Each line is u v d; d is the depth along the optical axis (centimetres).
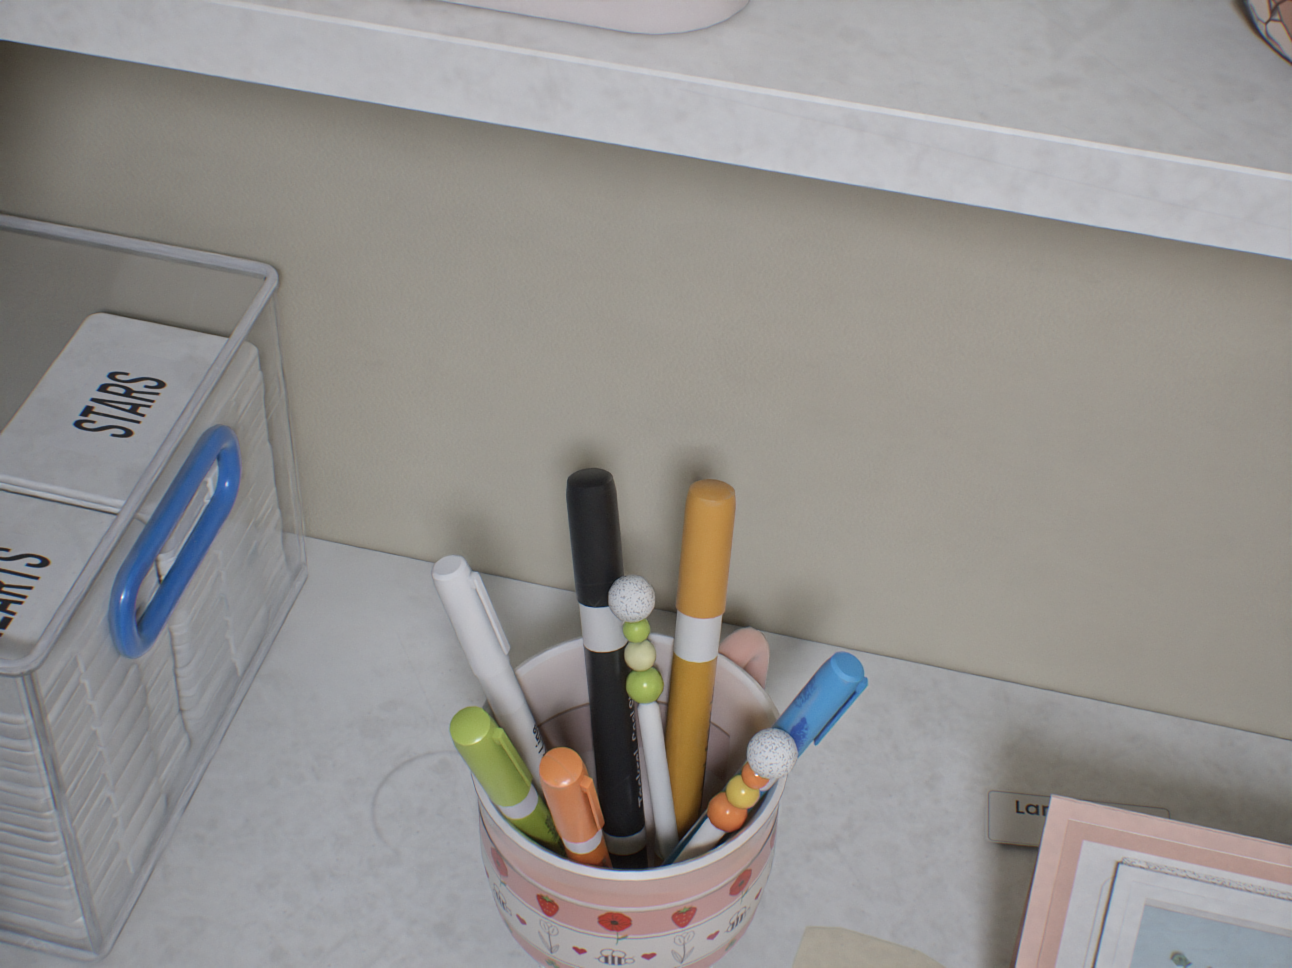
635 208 74.1
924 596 82.6
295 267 79.8
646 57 43.6
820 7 45.1
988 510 79.0
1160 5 45.4
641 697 70.0
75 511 73.0
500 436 82.8
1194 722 82.9
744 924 70.5
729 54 43.7
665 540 84.2
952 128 42.3
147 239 80.8
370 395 83.1
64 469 74.4
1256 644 79.9
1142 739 82.3
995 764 81.3
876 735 82.1
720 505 67.9
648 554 84.9
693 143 44.1
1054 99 42.8
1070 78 43.4
